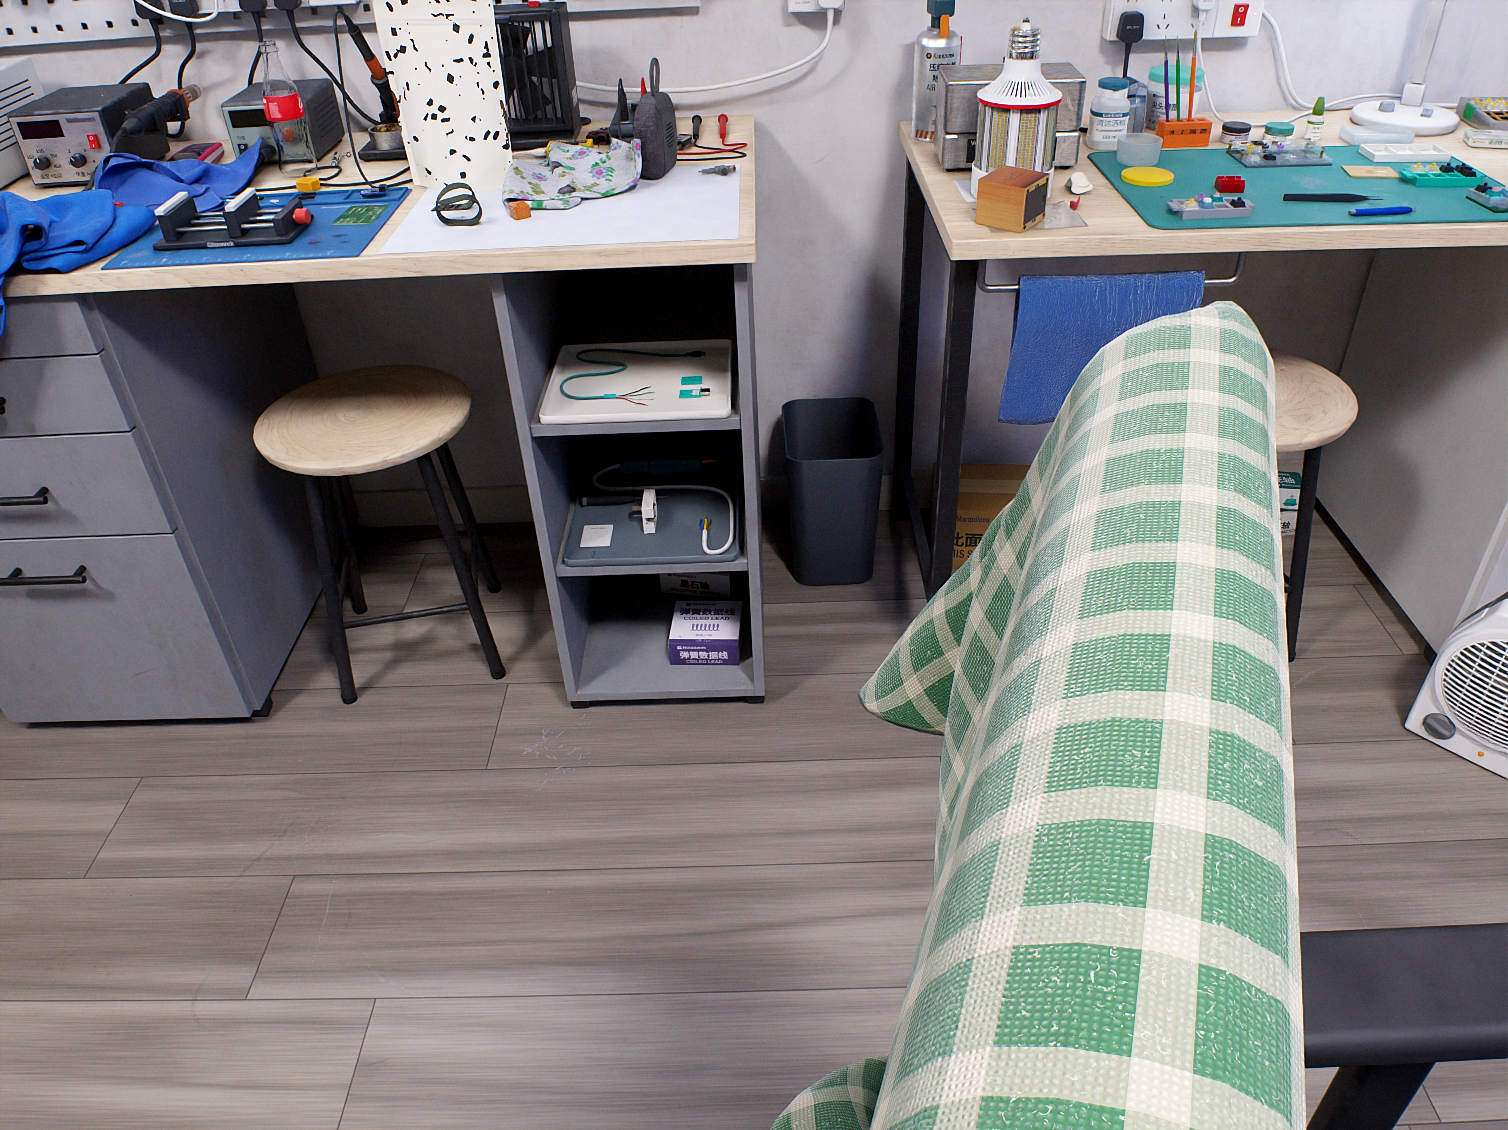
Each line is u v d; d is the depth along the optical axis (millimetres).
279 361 1820
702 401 1454
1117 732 234
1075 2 1633
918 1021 208
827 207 1818
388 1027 1296
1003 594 443
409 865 1492
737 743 1658
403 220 1353
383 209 1381
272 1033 1293
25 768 1666
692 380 1494
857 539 1901
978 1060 183
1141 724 234
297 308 1896
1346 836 1469
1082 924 196
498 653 1784
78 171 1532
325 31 1652
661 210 1343
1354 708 1665
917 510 1902
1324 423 1460
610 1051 1262
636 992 1324
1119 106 1518
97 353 1340
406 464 2108
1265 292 1907
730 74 1694
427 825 1549
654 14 1642
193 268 1256
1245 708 237
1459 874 1410
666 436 1854
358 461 1497
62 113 1486
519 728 1702
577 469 1767
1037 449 2094
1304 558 1649
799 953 1359
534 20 1496
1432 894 1387
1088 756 231
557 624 1612
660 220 1312
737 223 1293
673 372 1527
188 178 1487
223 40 1657
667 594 1890
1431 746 1595
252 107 1534
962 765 469
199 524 1546
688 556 1546
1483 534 1587
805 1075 1230
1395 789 1532
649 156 1412
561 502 1624
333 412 1614
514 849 1509
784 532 2110
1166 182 1410
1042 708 255
